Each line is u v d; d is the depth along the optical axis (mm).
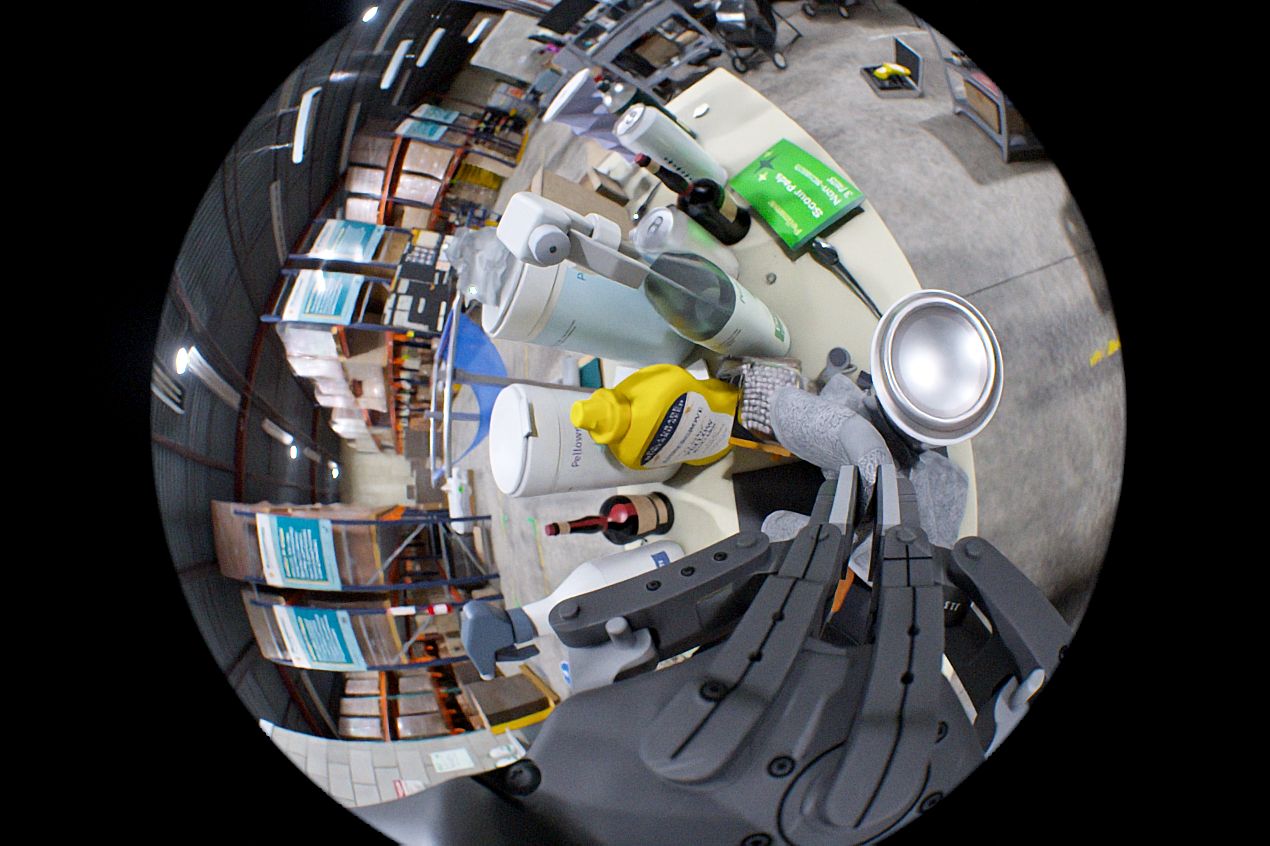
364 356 4417
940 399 78
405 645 2825
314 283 2739
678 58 1275
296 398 5957
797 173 233
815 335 260
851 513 66
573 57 1291
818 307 256
